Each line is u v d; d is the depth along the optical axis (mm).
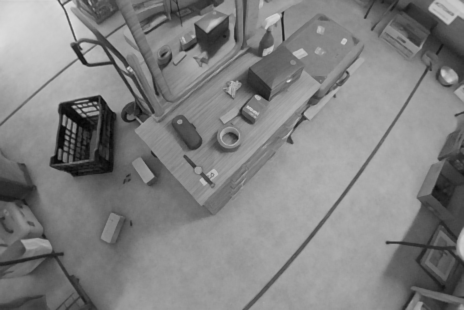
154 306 1501
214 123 1026
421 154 1930
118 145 1880
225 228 1698
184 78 926
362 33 2388
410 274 1595
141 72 738
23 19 2403
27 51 2224
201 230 1689
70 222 1661
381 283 1577
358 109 2054
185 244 1652
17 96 2026
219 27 870
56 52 2212
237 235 1684
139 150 1871
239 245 1662
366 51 2298
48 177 1770
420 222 1730
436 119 2062
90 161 1520
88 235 1638
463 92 2084
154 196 1757
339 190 1808
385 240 1683
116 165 1825
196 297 1535
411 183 1839
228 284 1572
